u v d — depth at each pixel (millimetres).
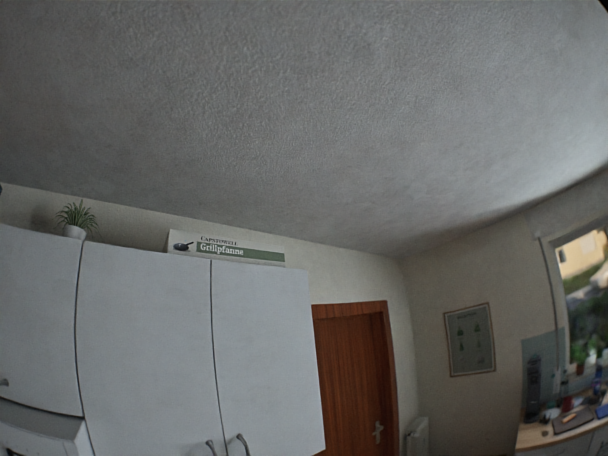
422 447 1311
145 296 498
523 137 558
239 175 754
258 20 296
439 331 1701
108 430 300
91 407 300
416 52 359
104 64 278
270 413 585
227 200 891
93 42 217
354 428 1265
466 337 1488
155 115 458
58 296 342
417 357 1803
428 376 1669
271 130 584
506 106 449
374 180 855
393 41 341
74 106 331
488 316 1380
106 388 348
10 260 257
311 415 664
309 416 658
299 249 1347
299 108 521
